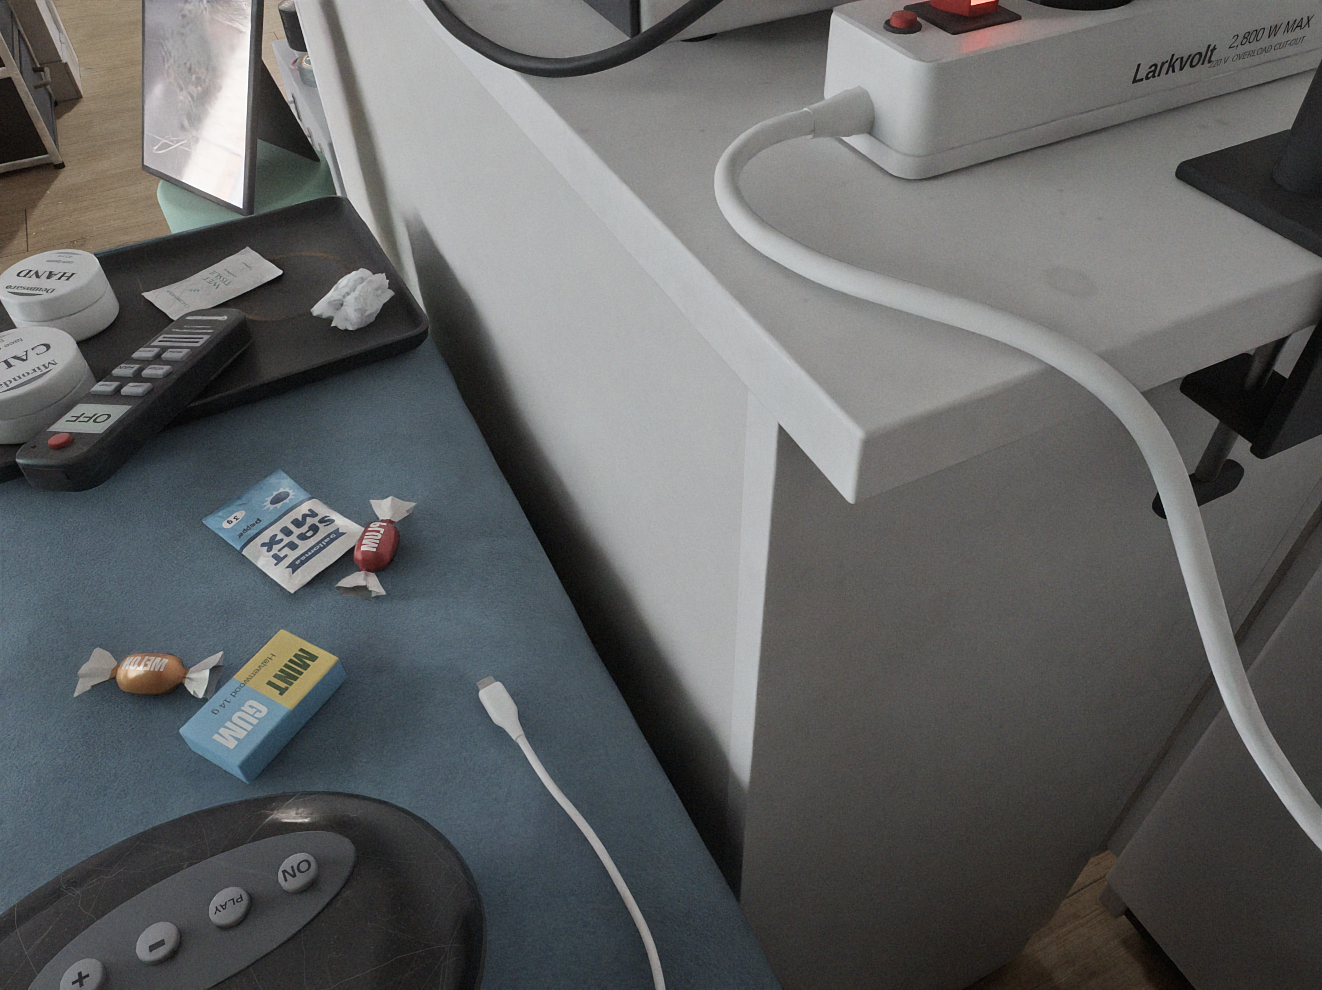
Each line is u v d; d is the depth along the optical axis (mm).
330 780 422
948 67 299
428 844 352
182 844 347
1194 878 834
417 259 821
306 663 443
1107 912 995
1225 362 361
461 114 513
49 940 324
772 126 315
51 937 324
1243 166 315
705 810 529
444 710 446
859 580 361
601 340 418
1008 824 653
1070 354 248
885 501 335
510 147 449
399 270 952
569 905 381
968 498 358
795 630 364
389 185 828
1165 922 890
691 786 540
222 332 599
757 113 365
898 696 443
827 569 346
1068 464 375
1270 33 353
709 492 358
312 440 577
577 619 515
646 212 318
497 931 374
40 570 510
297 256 707
